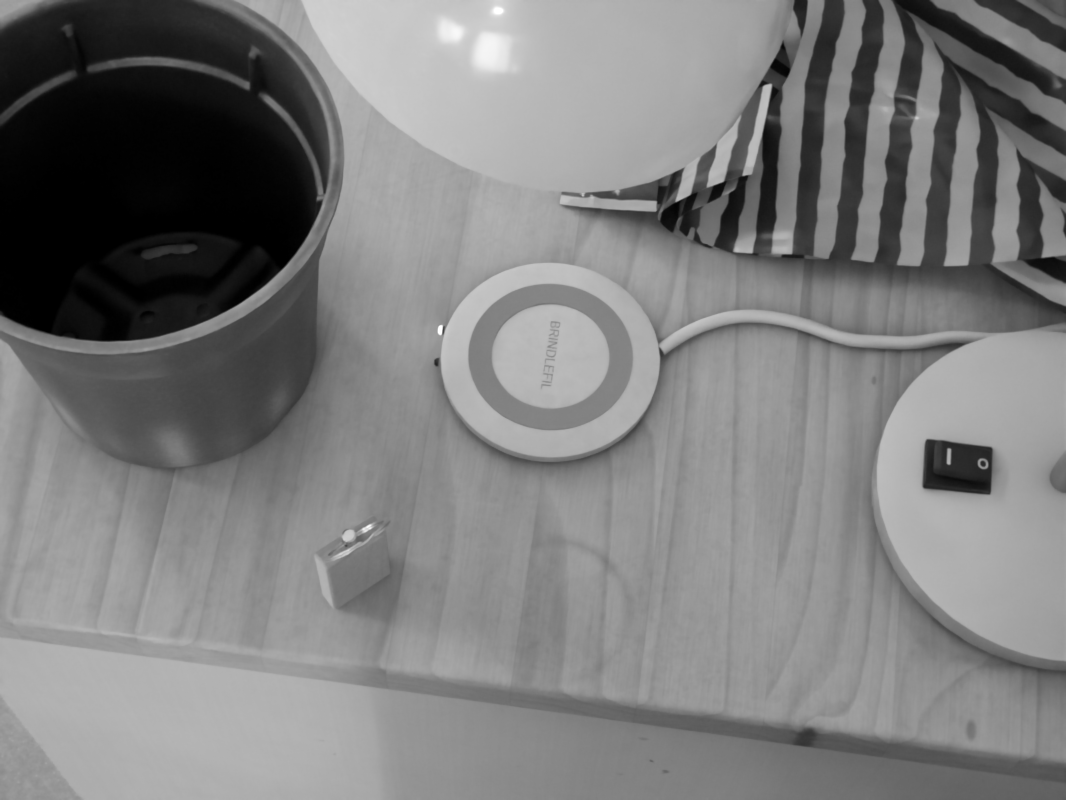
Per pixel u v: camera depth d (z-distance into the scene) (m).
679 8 0.504
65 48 0.789
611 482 0.859
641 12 0.501
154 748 1.035
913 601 0.839
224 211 0.888
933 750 0.815
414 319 0.891
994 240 0.880
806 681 0.823
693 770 0.932
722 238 0.909
